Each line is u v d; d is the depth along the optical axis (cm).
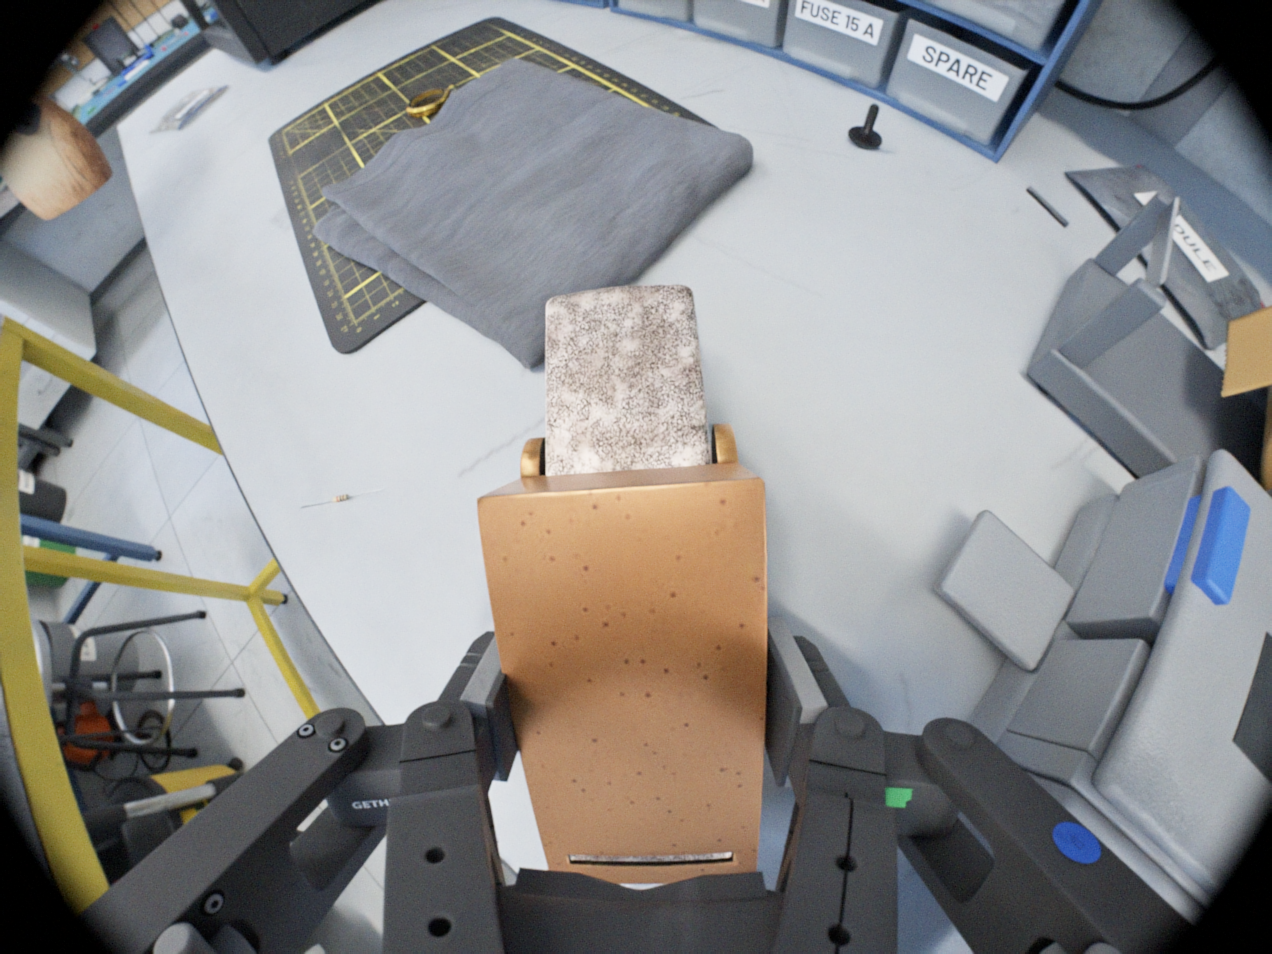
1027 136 20.1
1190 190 18.5
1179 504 8.1
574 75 23.5
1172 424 11.7
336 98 26.7
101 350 146.9
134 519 114.2
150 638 100.3
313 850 5.7
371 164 21.5
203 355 19.2
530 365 15.7
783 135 20.3
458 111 21.9
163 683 95.6
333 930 73.7
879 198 18.5
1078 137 20.2
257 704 92.9
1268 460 9.0
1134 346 12.8
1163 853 5.5
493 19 28.6
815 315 16.5
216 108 32.1
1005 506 13.6
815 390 15.5
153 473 119.3
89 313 130.8
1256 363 8.7
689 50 24.2
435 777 5.8
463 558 14.6
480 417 16.2
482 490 15.3
